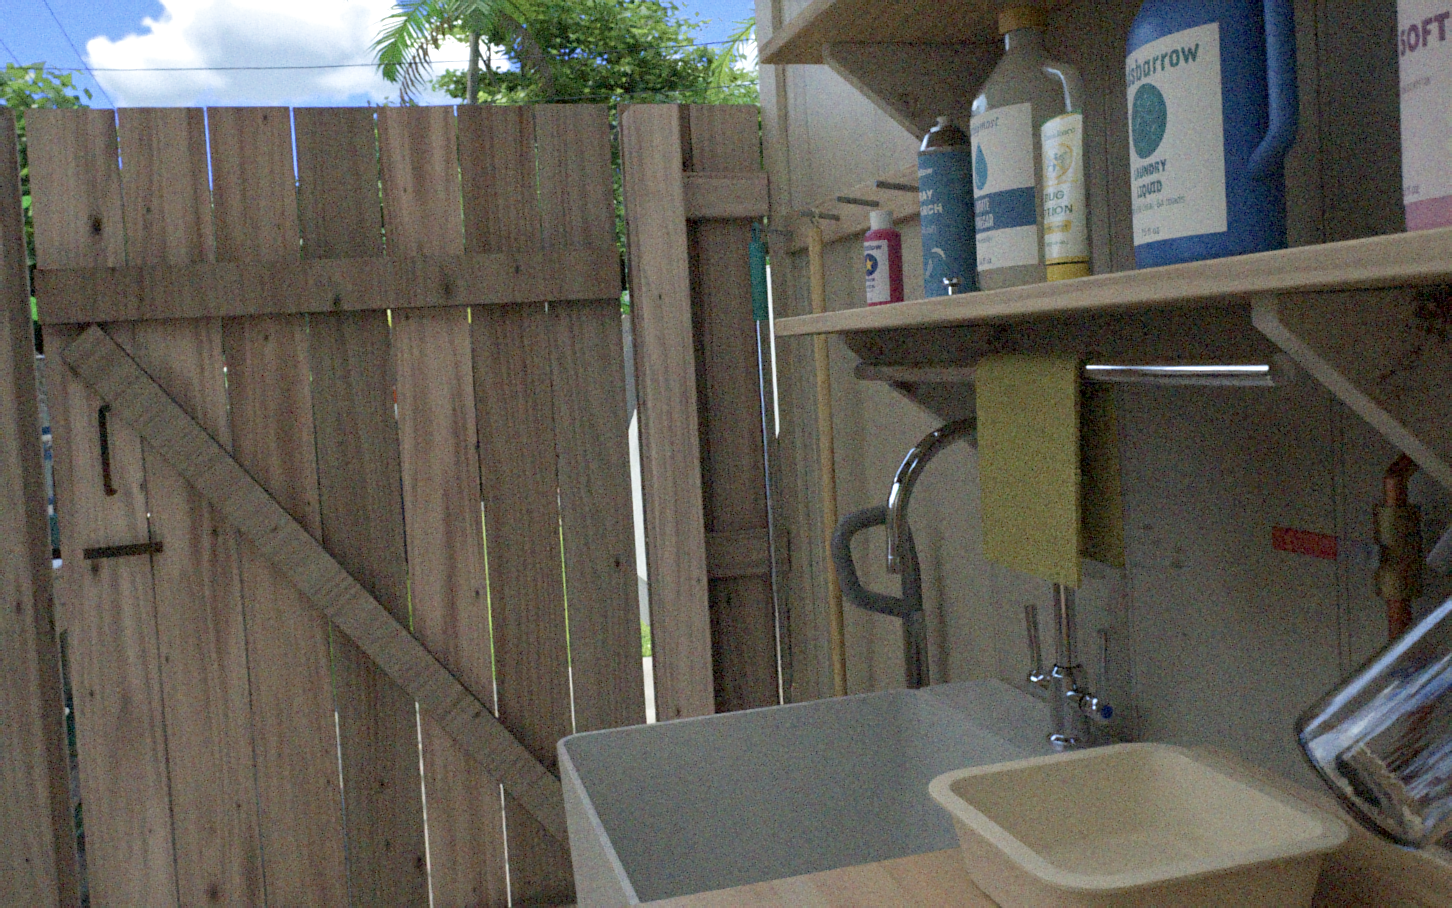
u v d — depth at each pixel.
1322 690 1.044
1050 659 1.480
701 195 2.297
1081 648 1.411
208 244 2.111
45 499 2.057
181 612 2.115
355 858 2.202
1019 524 1.080
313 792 2.180
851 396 2.052
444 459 2.224
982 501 1.146
